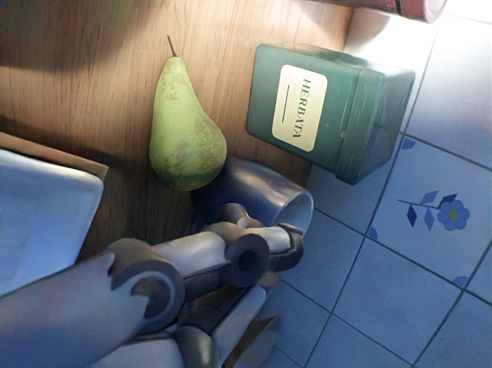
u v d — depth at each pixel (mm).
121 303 85
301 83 284
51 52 178
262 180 285
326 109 276
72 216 188
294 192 276
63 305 77
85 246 254
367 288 477
